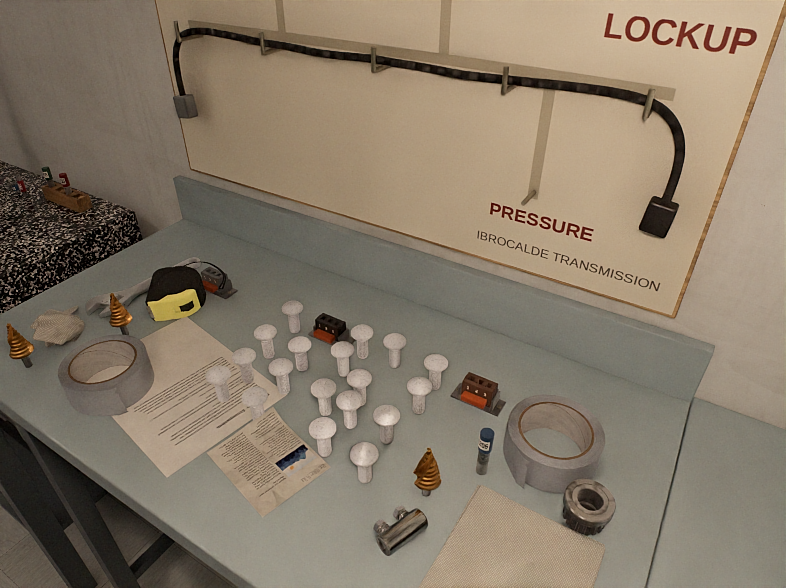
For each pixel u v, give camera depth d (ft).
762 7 1.591
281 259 3.324
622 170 2.048
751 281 2.071
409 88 2.344
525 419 2.194
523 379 2.511
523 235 2.411
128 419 2.302
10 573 4.692
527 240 2.413
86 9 3.299
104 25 3.285
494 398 2.326
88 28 3.378
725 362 2.288
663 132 1.908
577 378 2.517
